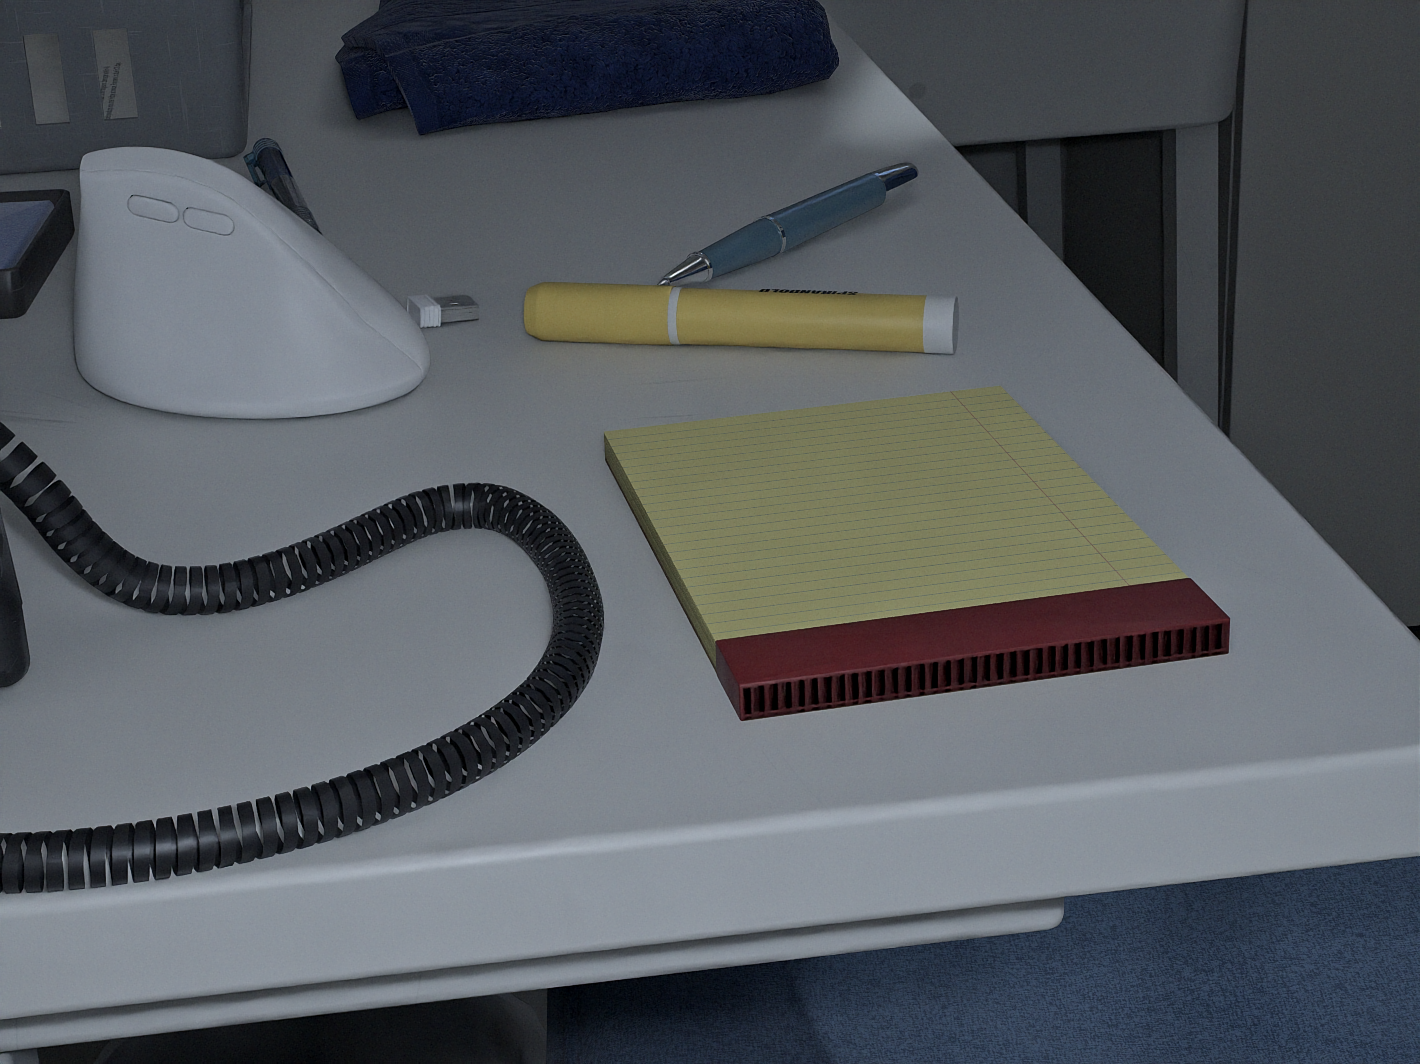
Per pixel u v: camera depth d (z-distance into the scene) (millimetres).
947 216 852
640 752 519
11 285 785
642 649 562
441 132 978
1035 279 788
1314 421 2023
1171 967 948
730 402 700
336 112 1013
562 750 521
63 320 787
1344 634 556
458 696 545
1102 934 977
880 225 846
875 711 532
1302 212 1955
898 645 540
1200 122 1789
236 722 538
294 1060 1322
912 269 802
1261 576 585
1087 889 508
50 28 923
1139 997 934
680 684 546
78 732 537
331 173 931
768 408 695
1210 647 548
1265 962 942
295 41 1133
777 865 495
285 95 1042
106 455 682
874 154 926
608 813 497
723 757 516
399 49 983
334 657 565
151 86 937
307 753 524
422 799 497
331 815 486
